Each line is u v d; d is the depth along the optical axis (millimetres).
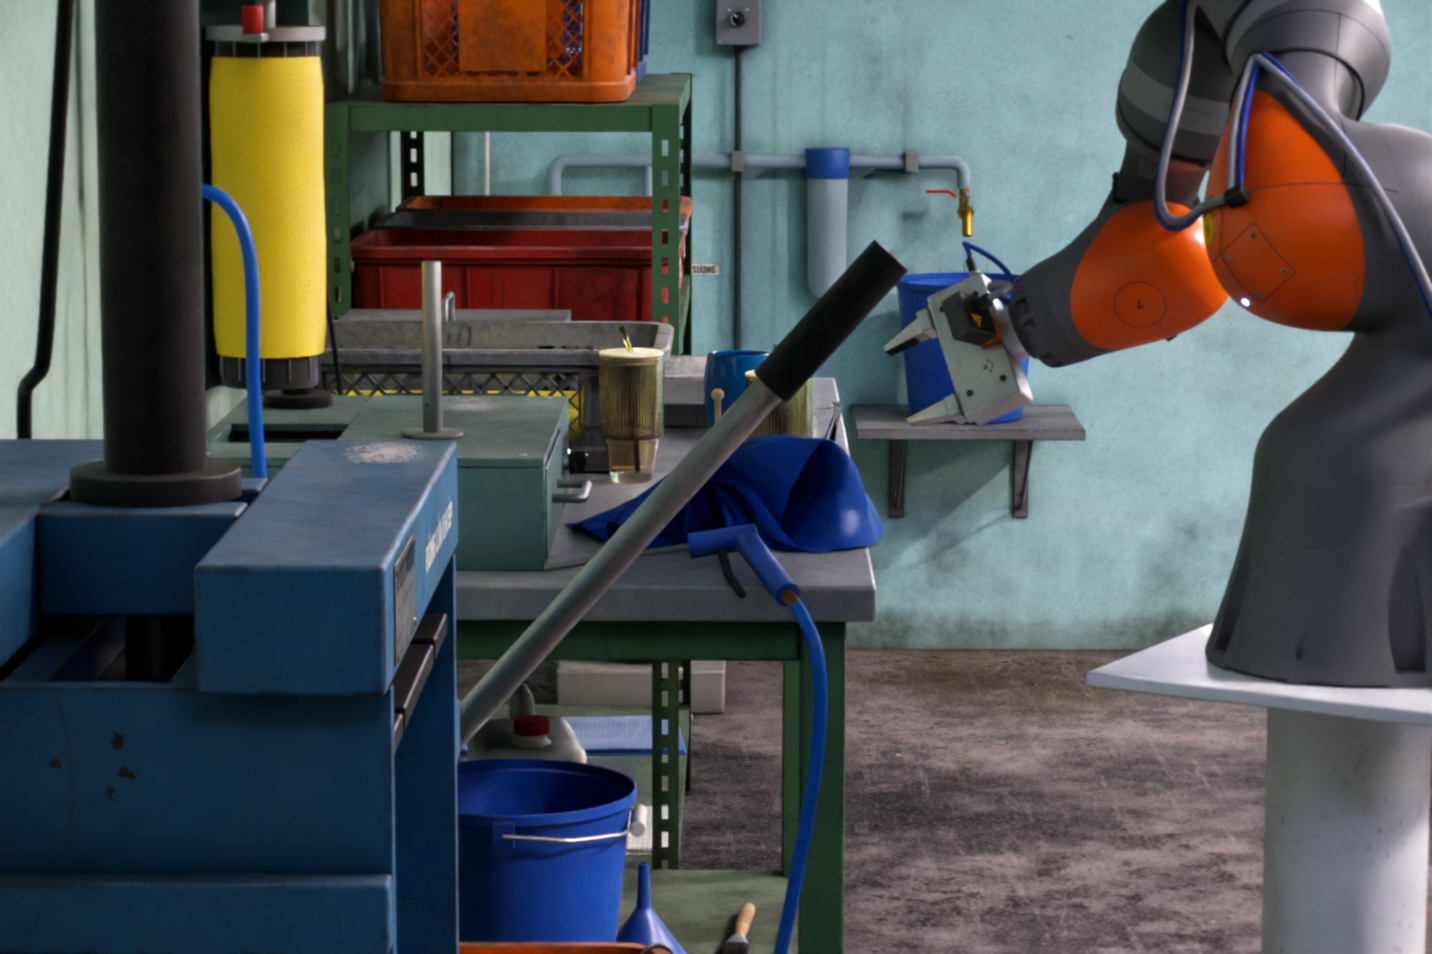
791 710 4619
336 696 1903
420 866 2365
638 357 3681
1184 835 5631
